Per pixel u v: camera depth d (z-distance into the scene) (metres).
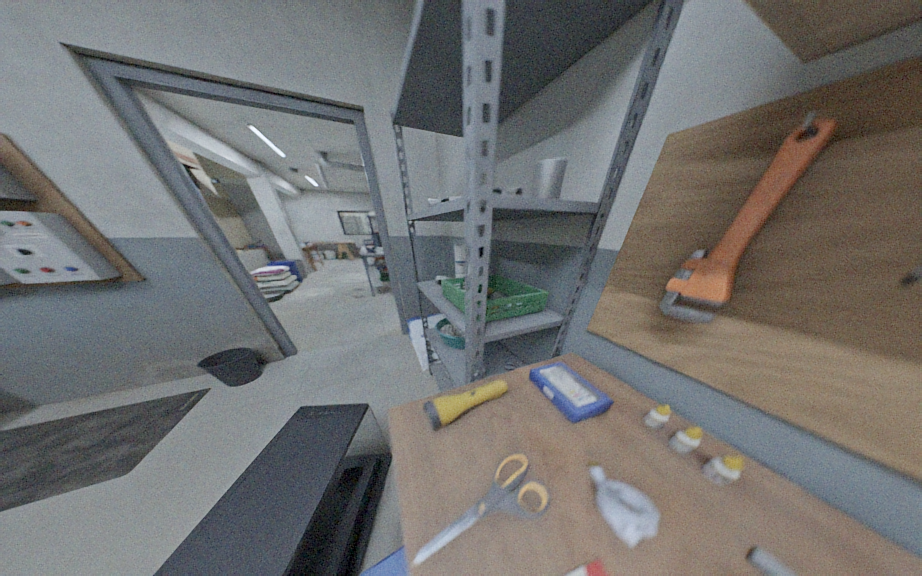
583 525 0.277
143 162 0.932
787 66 0.263
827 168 0.250
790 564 0.245
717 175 0.327
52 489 0.823
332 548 0.609
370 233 6.790
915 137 0.208
